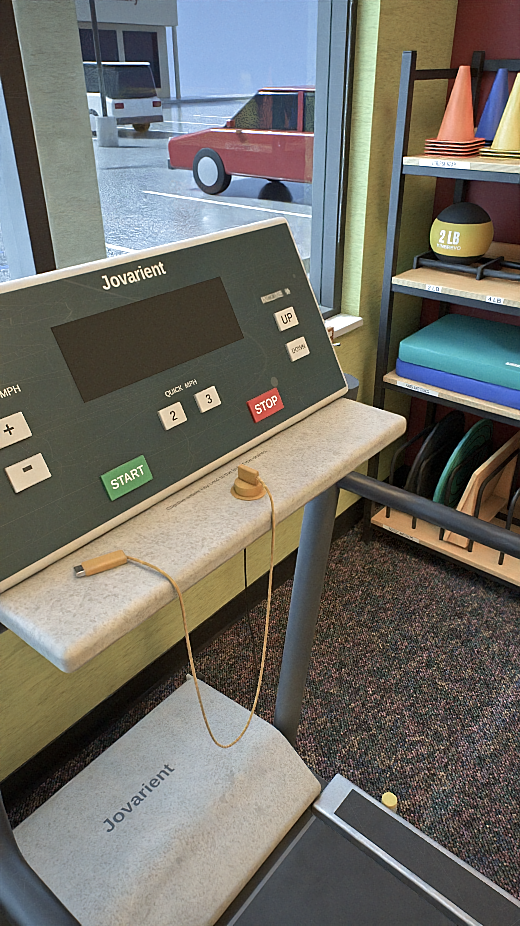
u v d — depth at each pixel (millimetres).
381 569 2501
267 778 1486
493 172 1821
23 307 701
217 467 856
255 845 1403
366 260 2208
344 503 2636
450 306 2544
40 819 1399
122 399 766
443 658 2128
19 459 677
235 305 905
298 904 1350
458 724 1917
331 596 2374
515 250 2286
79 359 736
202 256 877
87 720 1839
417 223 2390
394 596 2374
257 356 920
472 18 2139
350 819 1487
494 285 2035
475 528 1087
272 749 1526
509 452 2478
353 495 2676
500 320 2443
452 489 2469
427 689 2023
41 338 710
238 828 1405
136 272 802
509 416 2054
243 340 906
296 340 971
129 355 780
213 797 1421
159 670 2023
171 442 804
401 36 1977
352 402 1033
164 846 1334
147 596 659
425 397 2221
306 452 899
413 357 2203
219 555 725
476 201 2338
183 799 1417
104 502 734
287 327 962
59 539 694
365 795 1538
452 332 2301
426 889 1369
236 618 2267
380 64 1941
